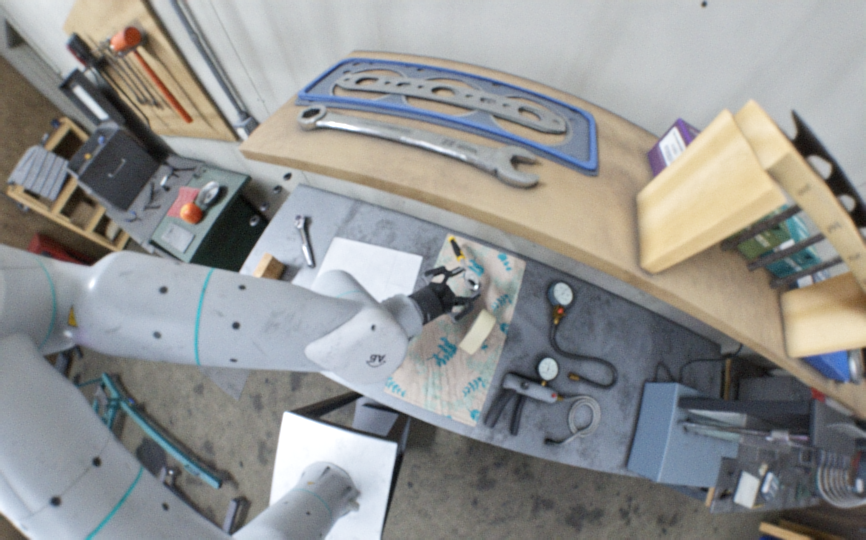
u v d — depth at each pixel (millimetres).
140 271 131
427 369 595
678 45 140
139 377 1294
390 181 195
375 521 435
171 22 239
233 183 742
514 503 1154
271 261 610
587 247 176
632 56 181
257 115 511
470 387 581
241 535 205
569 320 641
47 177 707
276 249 705
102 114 537
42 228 866
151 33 242
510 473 1224
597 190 198
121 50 230
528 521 1107
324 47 306
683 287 166
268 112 494
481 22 221
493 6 198
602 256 174
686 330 627
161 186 766
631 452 496
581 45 201
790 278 110
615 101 242
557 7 172
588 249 176
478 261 696
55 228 1002
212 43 302
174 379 1325
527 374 592
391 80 247
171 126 620
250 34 286
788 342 139
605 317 644
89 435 74
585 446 522
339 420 1322
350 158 204
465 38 249
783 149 51
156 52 295
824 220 50
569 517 1099
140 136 811
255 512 1063
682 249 130
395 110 226
